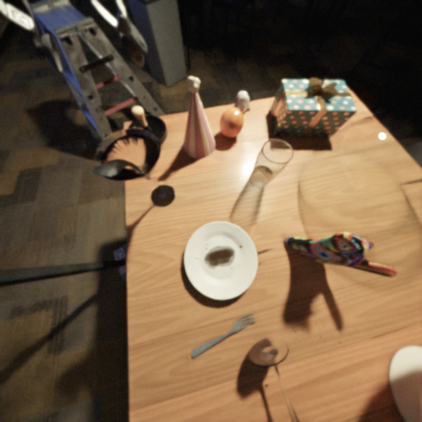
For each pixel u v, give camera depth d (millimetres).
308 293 284
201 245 311
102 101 1611
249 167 392
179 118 463
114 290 939
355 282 290
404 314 269
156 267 304
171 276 298
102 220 1111
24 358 822
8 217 1130
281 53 1913
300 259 306
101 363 810
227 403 230
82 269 562
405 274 294
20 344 845
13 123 1504
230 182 376
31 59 1938
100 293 934
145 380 241
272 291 286
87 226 1096
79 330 865
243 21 2249
